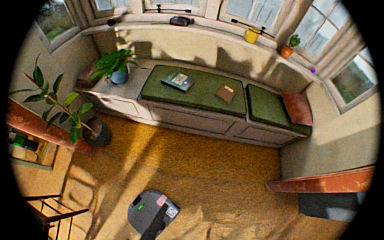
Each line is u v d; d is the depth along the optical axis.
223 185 0.914
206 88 0.750
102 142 0.833
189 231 0.688
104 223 0.591
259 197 0.870
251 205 0.830
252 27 0.564
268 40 0.628
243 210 0.806
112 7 0.543
